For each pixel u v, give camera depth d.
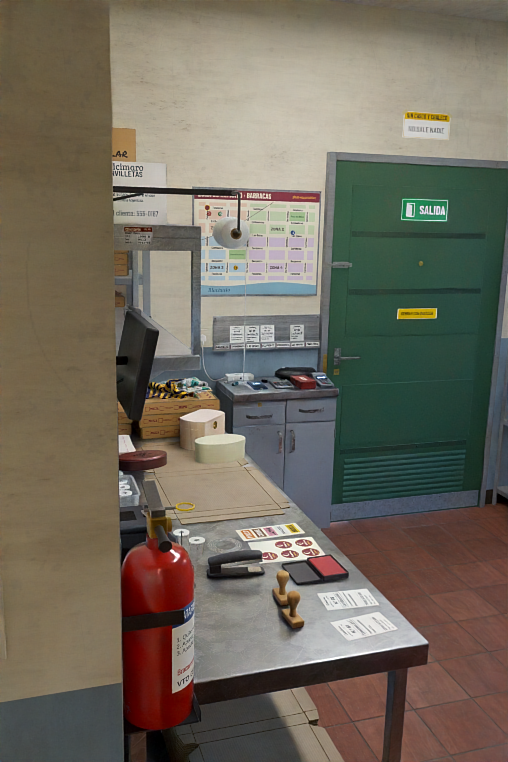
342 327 4.201
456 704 2.823
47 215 0.950
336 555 2.023
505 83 4.225
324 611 1.733
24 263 0.955
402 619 1.706
